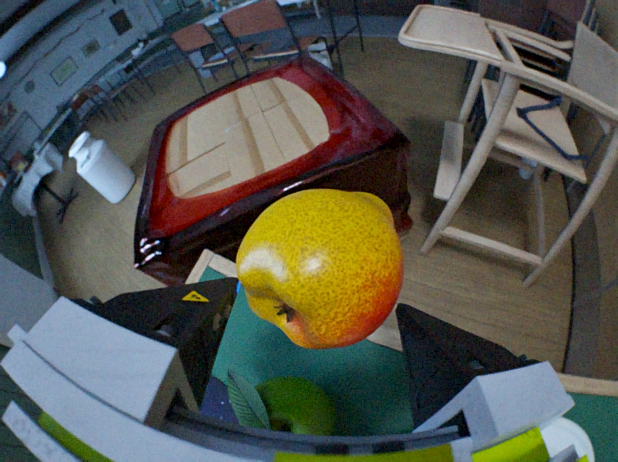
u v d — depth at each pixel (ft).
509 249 2.203
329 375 0.688
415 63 5.601
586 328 1.478
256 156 2.261
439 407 0.193
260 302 0.333
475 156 1.652
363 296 0.256
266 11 3.107
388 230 0.300
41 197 9.917
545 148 1.361
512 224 2.899
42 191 10.515
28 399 1.159
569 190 2.606
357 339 0.283
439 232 2.575
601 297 1.364
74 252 5.220
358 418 0.596
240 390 0.517
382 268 0.267
